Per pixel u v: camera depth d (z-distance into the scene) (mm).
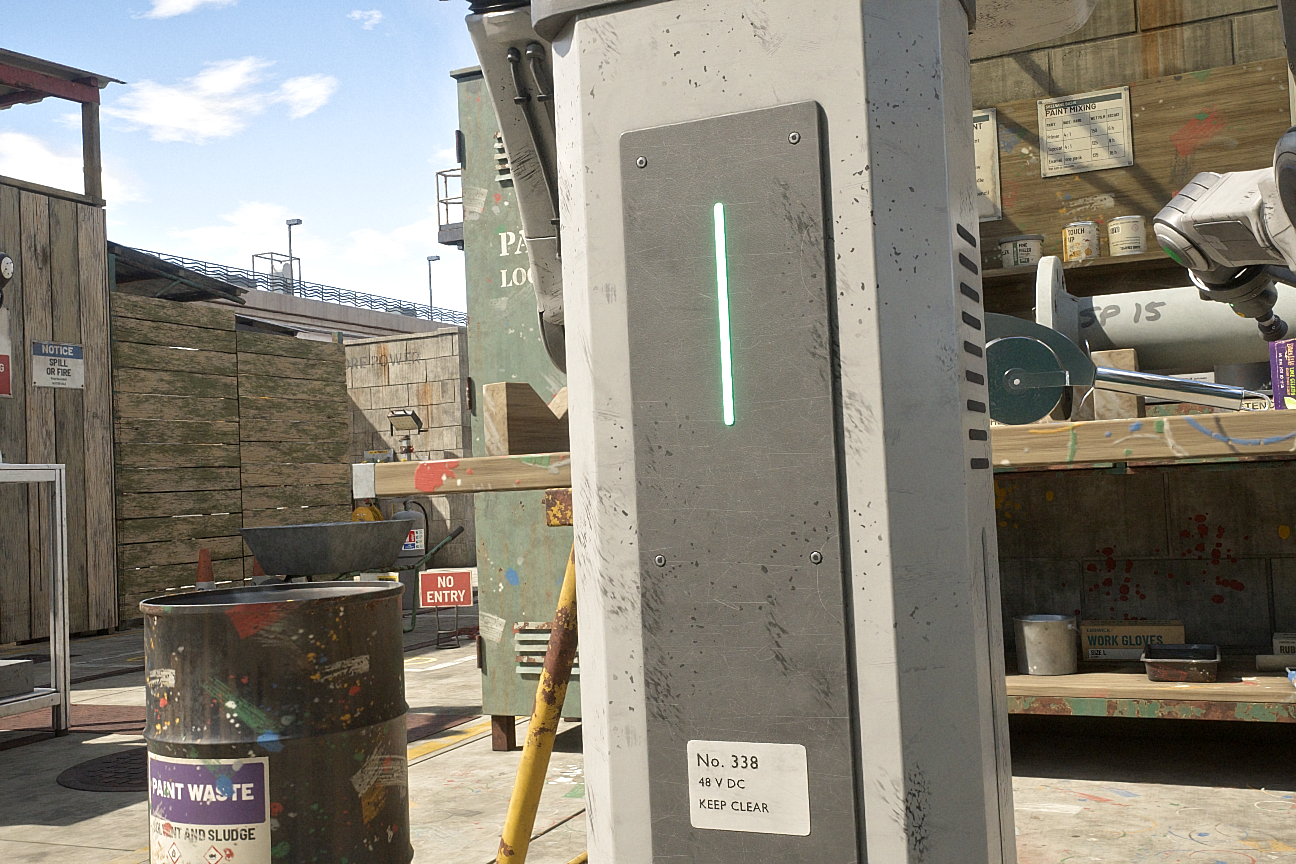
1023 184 3482
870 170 454
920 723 448
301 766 1690
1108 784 2896
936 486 456
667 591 480
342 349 9759
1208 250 1061
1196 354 1393
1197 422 1105
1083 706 2871
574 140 509
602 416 495
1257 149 3255
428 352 12758
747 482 468
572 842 2617
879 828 448
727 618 470
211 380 8461
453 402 12563
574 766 3322
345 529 6257
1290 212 816
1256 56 3302
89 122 7582
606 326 495
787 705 460
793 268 462
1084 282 3413
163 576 7978
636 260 488
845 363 456
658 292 484
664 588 480
